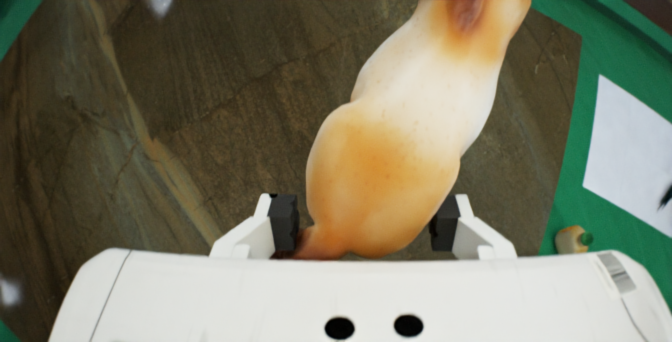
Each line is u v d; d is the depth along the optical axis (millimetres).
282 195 165
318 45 546
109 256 122
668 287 471
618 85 560
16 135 495
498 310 103
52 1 569
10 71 527
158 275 116
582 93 549
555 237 477
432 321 102
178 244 467
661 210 504
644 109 551
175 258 123
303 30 552
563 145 522
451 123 129
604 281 106
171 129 506
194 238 470
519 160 513
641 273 105
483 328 99
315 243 147
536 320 99
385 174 127
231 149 502
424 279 114
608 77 562
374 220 134
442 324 101
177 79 526
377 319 104
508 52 559
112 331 97
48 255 451
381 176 127
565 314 99
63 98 514
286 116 516
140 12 558
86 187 480
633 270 107
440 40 125
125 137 501
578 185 508
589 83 556
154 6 561
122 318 101
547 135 525
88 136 499
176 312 104
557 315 99
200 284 114
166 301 108
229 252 136
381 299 109
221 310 106
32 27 553
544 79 550
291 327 102
